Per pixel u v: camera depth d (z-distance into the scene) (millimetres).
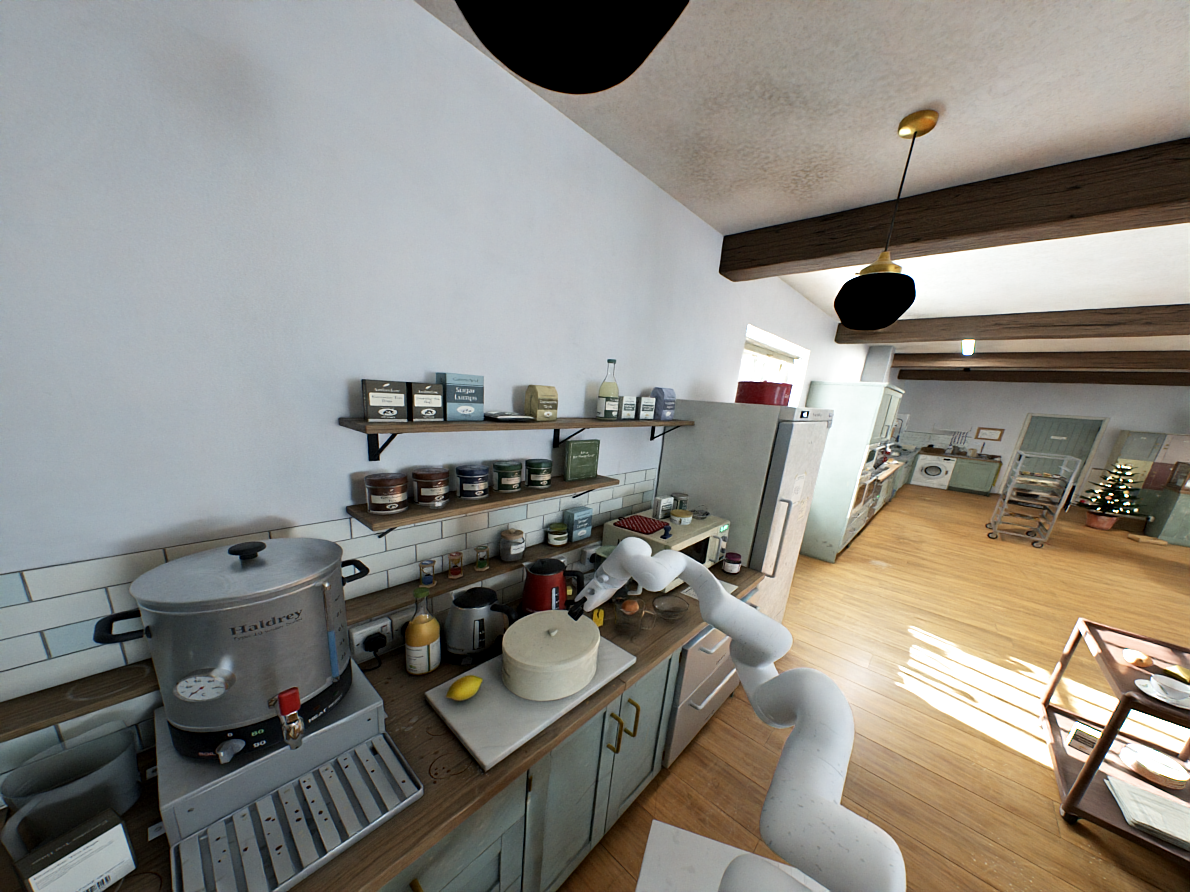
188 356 751
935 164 1307
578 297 1403
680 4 313
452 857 734
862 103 1069
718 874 637
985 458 7563
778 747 1668
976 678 2198
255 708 650
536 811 905
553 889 1060
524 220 1182
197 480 802
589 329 1479
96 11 595
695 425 1888
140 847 610
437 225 1011
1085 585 3584
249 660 627
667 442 2005
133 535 755
